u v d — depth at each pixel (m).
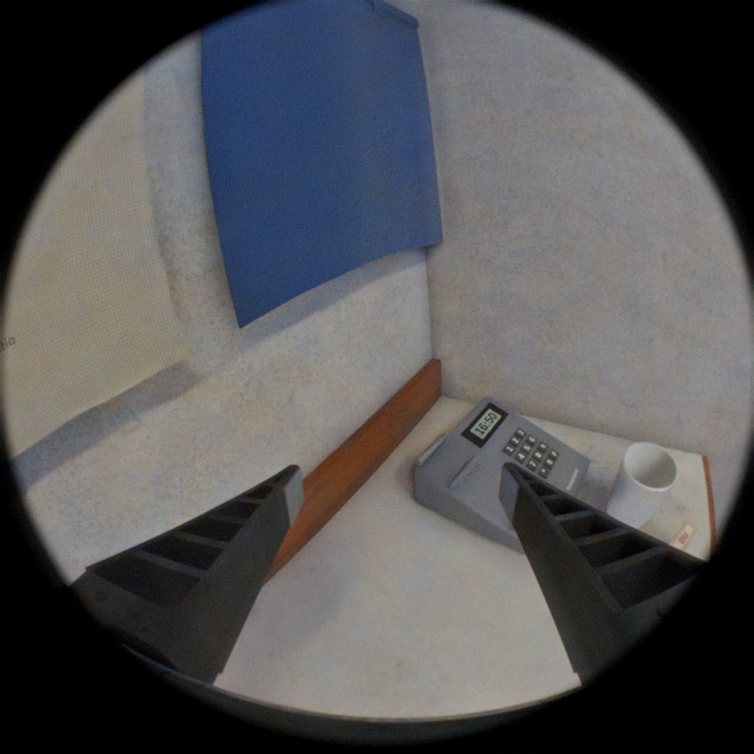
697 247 0.281
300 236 0.280
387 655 0.252
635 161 0.287
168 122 0.177
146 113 0.157
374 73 0.293
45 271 0.113
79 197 0.118
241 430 0.314
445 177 0.463
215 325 0.271
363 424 0.485
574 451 0.439
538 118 0.337
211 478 0.289
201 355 0.264
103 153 0.119
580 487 0.392
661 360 0.384
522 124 0.355
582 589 0.059
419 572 0.345
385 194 0.365
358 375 0.460
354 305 0.425
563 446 0.446
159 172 0.189
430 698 0.199
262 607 0.309
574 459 0.427
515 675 0.204
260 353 0.319
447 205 0.486
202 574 0.066
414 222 0.429
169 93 0.164
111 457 0.200
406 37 0.315
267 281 0.263
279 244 0.265
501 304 0.514
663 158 0.257
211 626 0.057
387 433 0.513
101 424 0.191
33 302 0.111
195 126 0.198
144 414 0.225
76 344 0.141
